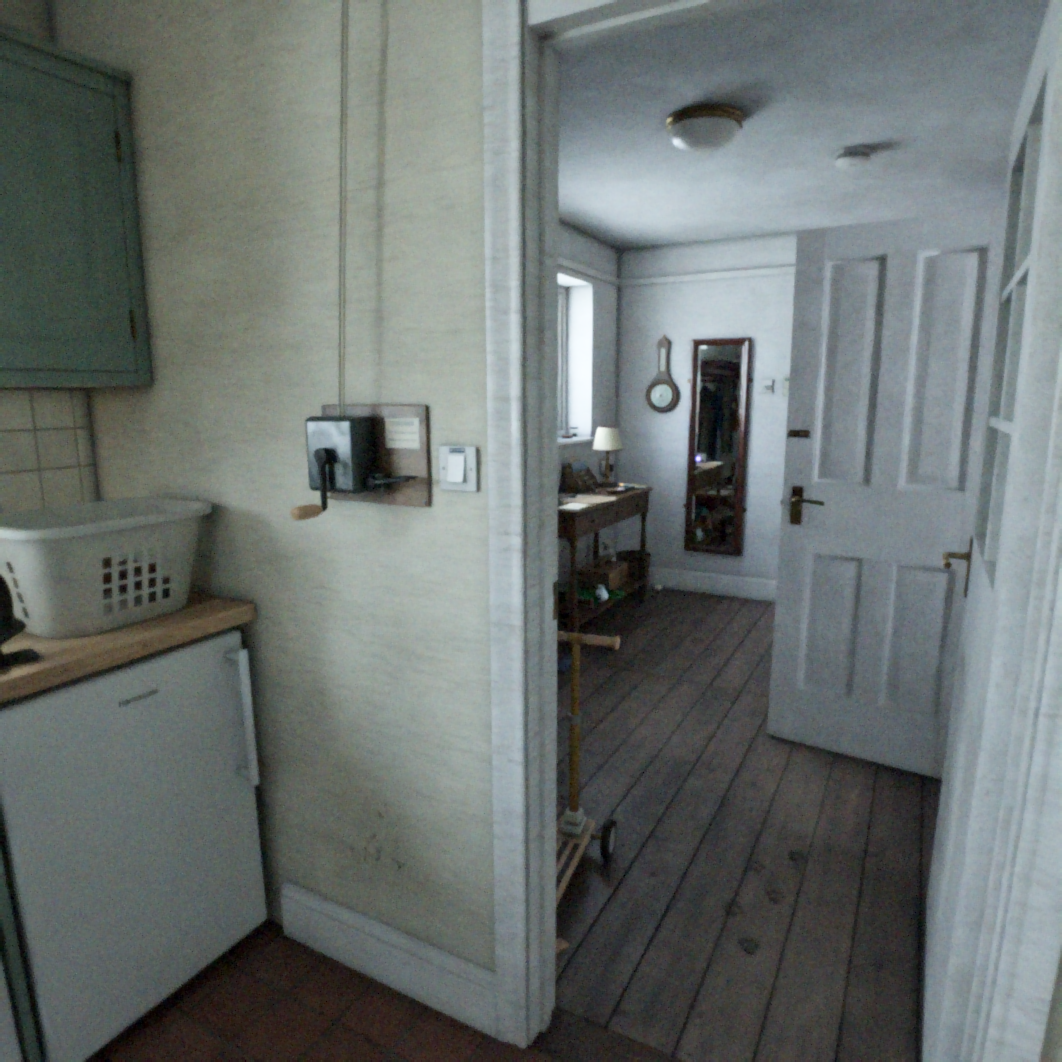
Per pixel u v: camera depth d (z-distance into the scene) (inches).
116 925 57.87
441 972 62.62
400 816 62.88
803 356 103.96
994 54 82.77
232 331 63.05
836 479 104.41
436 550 56.07
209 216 62.15
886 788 100.04
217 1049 59.45
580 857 81.89
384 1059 58.84
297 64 54.88
